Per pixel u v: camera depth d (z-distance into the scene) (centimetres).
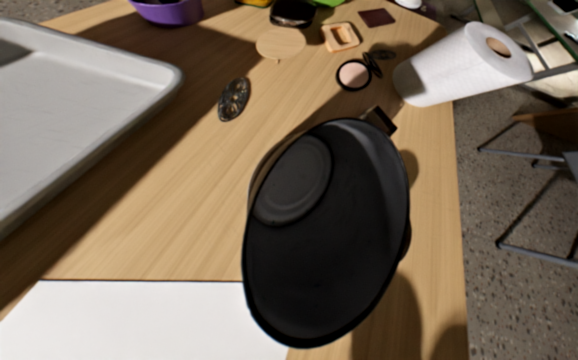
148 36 29.5
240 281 17.2
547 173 105.5
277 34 32.2
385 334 17.9
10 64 21.8
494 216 80.4
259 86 30.0
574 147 128.2
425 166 30.2
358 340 17.2
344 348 16.7
